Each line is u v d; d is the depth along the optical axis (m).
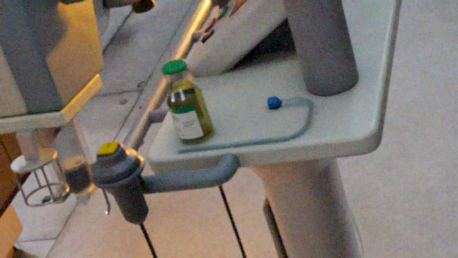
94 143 3.329
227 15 1.337
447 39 3.252
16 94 1.231
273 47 1.330
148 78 3.678
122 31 4.196
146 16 4.273
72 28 1.276
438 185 2.543
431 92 2.975
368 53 1.250
